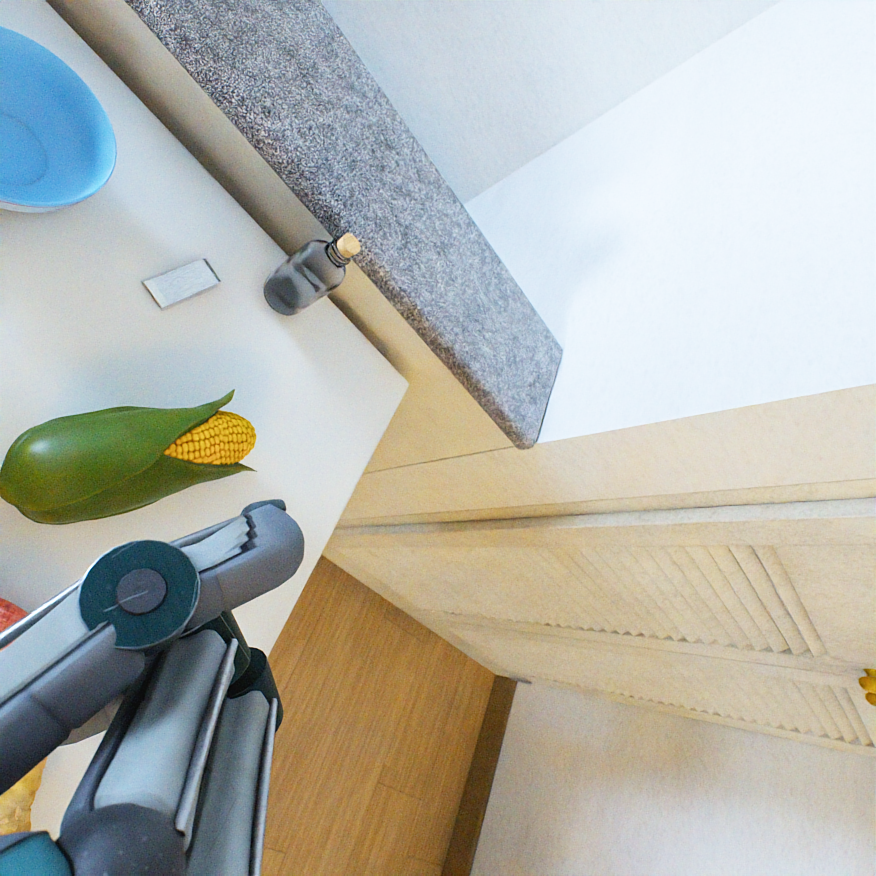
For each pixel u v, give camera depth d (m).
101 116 0.299
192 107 0.376
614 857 1.133
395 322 0.485
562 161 1.169
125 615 0.071
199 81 0.345
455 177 1.467
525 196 1.176
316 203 0.392
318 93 0.402
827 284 0.435
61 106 0.302
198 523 0.337
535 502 0.659
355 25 1.243
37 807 0.254
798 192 0.541
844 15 0.737
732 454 0.459
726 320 0.487
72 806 0.062
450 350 0.474
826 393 0.373
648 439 0.485
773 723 0.966
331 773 1.161
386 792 1.260
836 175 0.519
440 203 0.497
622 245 0.720
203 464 0.295
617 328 0.596
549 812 1.279
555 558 0.741
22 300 0.286
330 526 0.413
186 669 0.085
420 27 1.196
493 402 0.511
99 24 0.349
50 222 0.303
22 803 0.230
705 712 1.069
